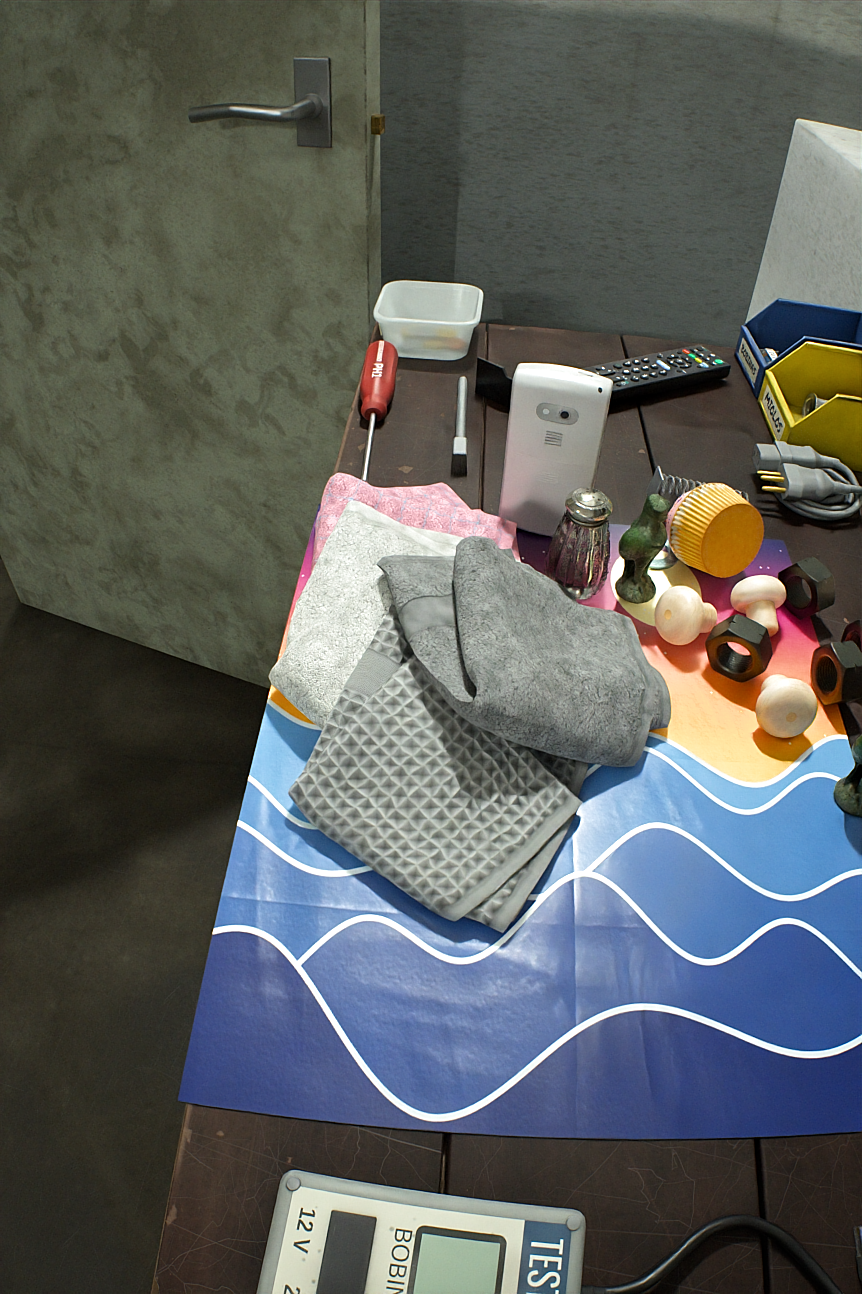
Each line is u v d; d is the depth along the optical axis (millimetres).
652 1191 305
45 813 1343
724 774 449
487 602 427
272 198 826
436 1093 334
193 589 1398
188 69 739
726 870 409
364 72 692
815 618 535
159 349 1040
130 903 1242
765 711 452
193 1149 314
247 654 1477
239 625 1422
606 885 403
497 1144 320
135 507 1297
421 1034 352
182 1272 279
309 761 428
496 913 380
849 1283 273
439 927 388
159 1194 954
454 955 378
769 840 420
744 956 377
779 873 407
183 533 1299
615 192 1018
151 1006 1132
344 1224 246
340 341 935
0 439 1301
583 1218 251
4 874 1261
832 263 832
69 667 1565
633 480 632
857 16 791
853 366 683
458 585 440
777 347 777
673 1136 320
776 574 563
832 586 512
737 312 1132
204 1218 295
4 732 1454
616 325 1172
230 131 780
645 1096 333
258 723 1487
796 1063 340
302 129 752
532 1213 251
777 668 503
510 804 410
